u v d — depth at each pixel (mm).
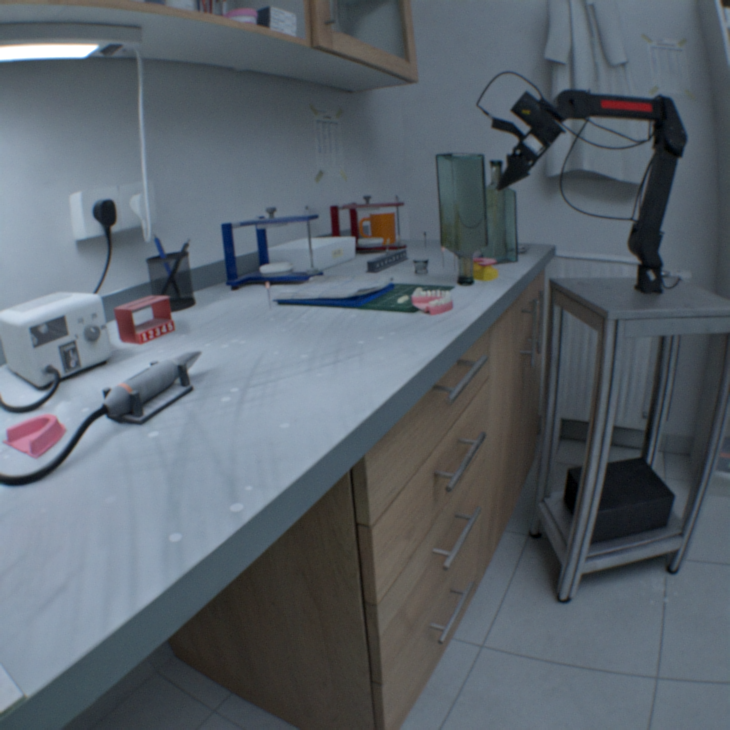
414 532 621
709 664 777
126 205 789
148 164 857
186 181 952
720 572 1040
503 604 1137
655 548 1049
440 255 1200
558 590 1113
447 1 1494
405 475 570
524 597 1148
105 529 273
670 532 1065
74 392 504
